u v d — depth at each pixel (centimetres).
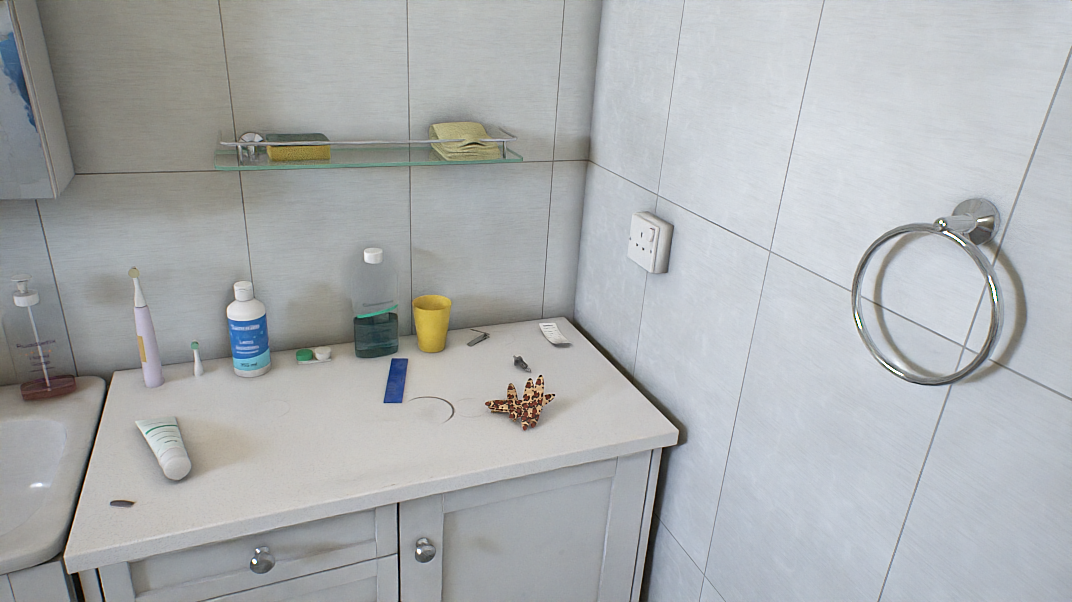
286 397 123.2
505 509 119.2
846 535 91.4
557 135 142.9
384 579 114.2
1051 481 67.2
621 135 133.7
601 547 132.1
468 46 129.3
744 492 110.0
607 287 145.2
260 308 125.6
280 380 128.3
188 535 93.3
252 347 126.4
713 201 109.6
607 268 144.4
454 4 125.5
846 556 91.8
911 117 76.5
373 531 110.5
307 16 117.6
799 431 97.2
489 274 149.7
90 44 108.4
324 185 129.4
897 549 84.2
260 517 96.3
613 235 140.6
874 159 81.4
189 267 126.3
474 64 131.0
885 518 85.3
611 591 136.9
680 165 116.8
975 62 69.7
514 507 119.8
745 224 103.1
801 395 96.1
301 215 130.0
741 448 109.5
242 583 104.2
